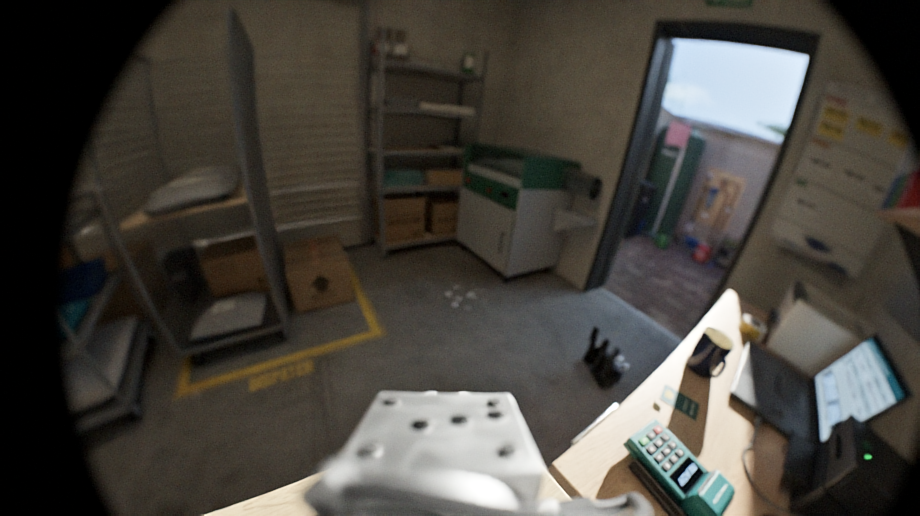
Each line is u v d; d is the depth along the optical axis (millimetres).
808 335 582
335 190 2117
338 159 2005
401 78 1973
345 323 1623
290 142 1712
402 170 2159
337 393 1209
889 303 595
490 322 1853
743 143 3253
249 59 941
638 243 3951
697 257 3777
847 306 921
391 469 70
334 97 1738
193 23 868
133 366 829
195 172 986
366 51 1691
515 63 2302
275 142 1644
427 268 2343
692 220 4139
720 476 303
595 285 2443
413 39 1827
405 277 2173
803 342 597
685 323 2214
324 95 1683
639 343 1884
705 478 310
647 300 2453
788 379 557
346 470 52
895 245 670
